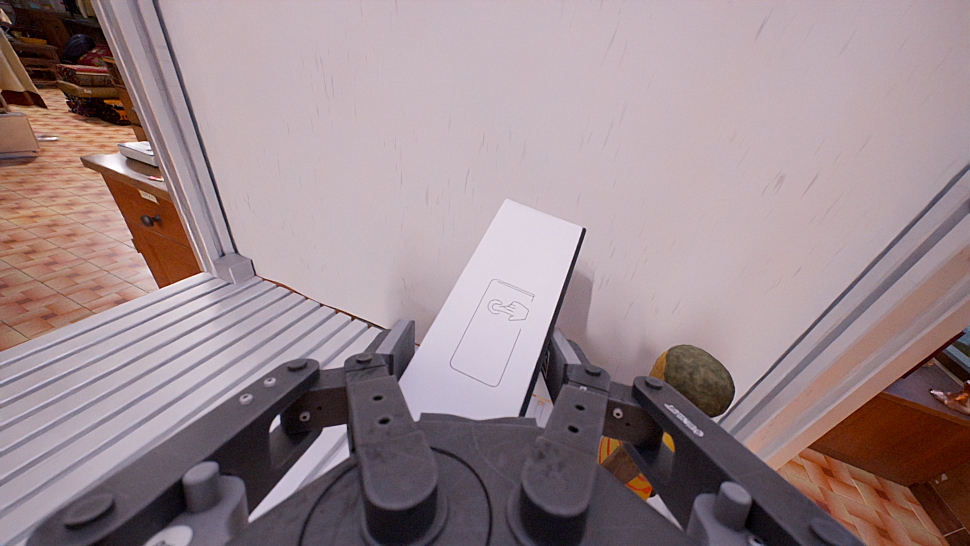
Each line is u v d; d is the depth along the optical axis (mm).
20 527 259
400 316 480
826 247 252
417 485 52
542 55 261
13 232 1905
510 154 307
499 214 172
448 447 71
